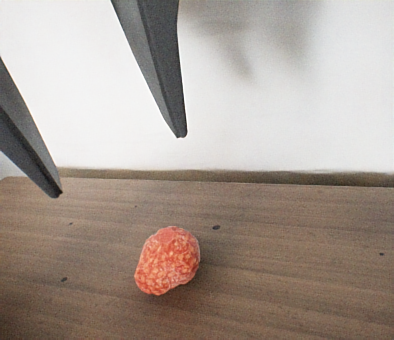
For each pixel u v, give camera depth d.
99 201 0.219
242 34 0.191
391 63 0.171
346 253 0.144
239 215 0.179
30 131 0.100
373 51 0.171
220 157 0.229
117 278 0.161
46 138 0.283
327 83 0.185
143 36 0.093
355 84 0.180
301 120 0.199
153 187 0.219
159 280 0.138
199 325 0.132
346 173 0.202
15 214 0.229
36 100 0.269
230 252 0.159
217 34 0.196
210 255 0.160
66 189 0.242
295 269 0.143
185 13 0.198
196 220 0.183
